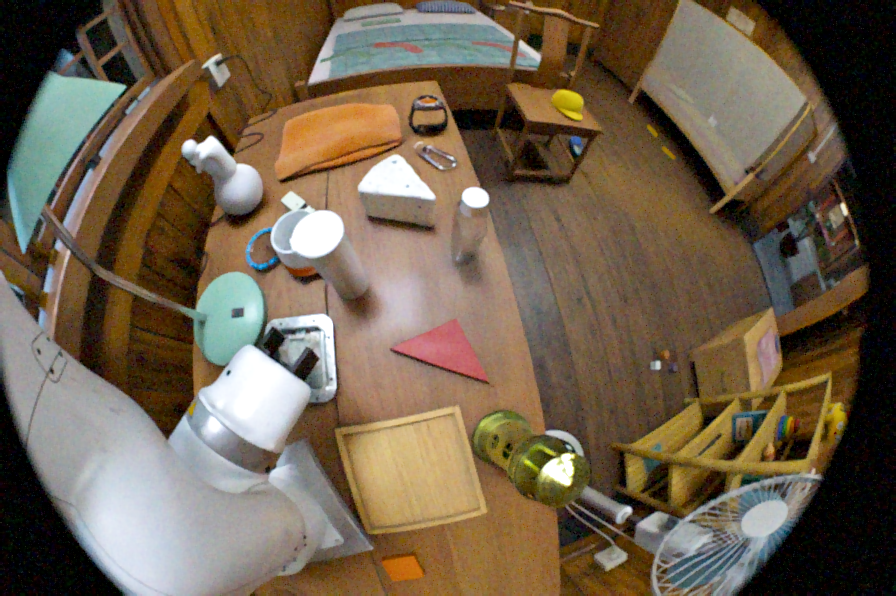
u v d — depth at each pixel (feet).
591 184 4.610
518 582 0.652
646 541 0.769
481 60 3.664
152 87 0.794
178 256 1.281
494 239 1.277
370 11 4.980
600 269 3.922
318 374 1.031
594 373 3.321
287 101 3.214
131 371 0.738
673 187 4.869
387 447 0.923
